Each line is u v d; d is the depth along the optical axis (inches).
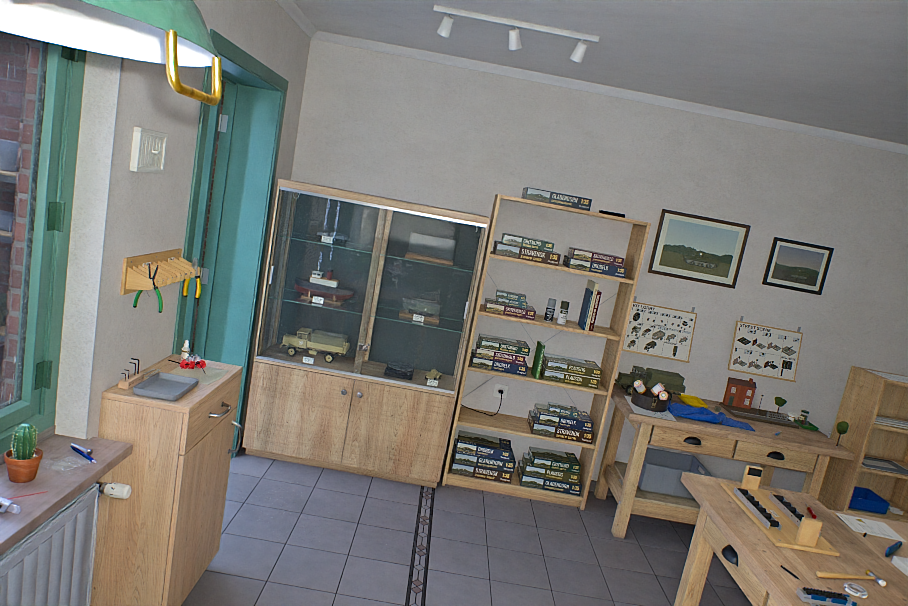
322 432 148.58
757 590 76.44
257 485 138.01
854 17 81.58
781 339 159.74
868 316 159.47
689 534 152.91
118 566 86.64
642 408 143.34
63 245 76.27
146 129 80.10
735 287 158.61
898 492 151.07
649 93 149.04
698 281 157.70
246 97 135.19
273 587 105.53
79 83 73.53
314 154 154.32
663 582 129.39
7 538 59.45
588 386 151.69
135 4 21.28
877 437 150.76
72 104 72.97
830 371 161.88
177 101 89.04
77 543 75.71
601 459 166.31
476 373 162.85
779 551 77.64
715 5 86.81
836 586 71.52
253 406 147.72
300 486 141.15
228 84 134.79
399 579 114.19
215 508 102.33
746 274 158.05
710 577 134.70
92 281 78.16
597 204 155.62
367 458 149.52
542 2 99.21
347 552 119.49
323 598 105.15
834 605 66.74
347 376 146.28
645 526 152.89
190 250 101.73
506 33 120.81
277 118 135.85
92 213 76.80
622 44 113.66
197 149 97.74
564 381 151.55
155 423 83.23
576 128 152.73
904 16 78.18
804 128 151.14
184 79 89.90
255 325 148.16
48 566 69.98
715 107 149.97
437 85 151.43
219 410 95.38
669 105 151.21
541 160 154.04
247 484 137.62
